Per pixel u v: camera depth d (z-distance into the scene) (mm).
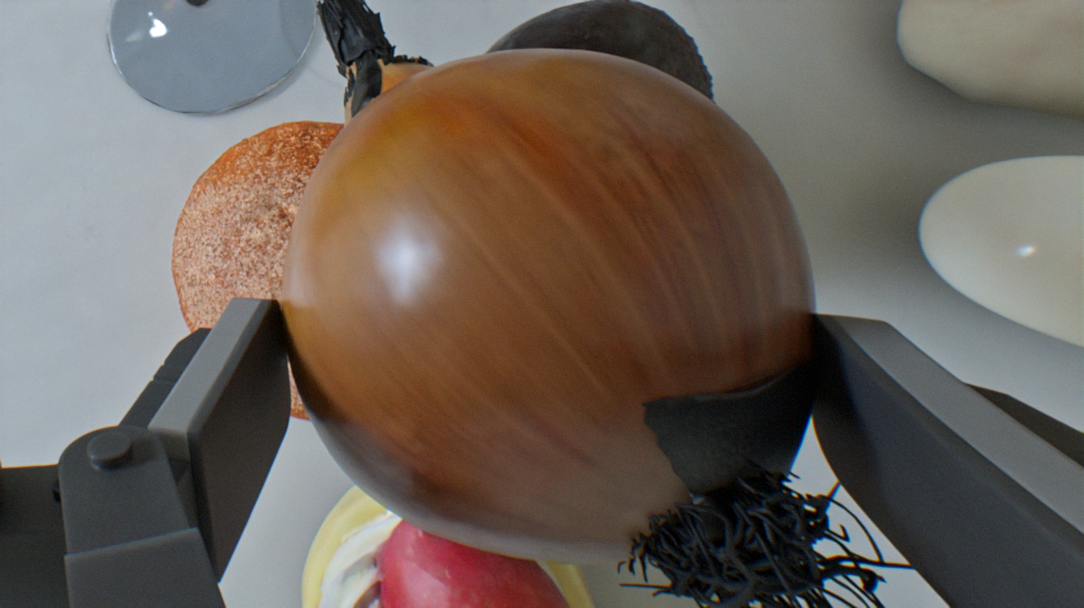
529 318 90
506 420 90
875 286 231
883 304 229
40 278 304
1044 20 221
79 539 75
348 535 207
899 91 253
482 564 177
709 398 86
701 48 279
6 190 325
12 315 300
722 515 79
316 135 251
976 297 212
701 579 88
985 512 77
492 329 91
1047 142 240
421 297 96
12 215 319
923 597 206
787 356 91
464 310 93
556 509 91
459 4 311
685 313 87
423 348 95
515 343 90
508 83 109
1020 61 224
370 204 107
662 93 105
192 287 239
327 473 249
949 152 242
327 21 182
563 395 88
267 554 242
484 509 95
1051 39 221
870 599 88
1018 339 222
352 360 102
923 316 226
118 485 83
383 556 191
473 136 103
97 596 61
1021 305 206
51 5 362
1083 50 219
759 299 90
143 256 297
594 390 87
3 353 294
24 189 323
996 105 246
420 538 186
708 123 102
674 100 105
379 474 103
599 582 216
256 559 242
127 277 295
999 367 220
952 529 82
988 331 223
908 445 82
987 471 75
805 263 98
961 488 78
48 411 280
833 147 251
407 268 98
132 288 293
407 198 103
